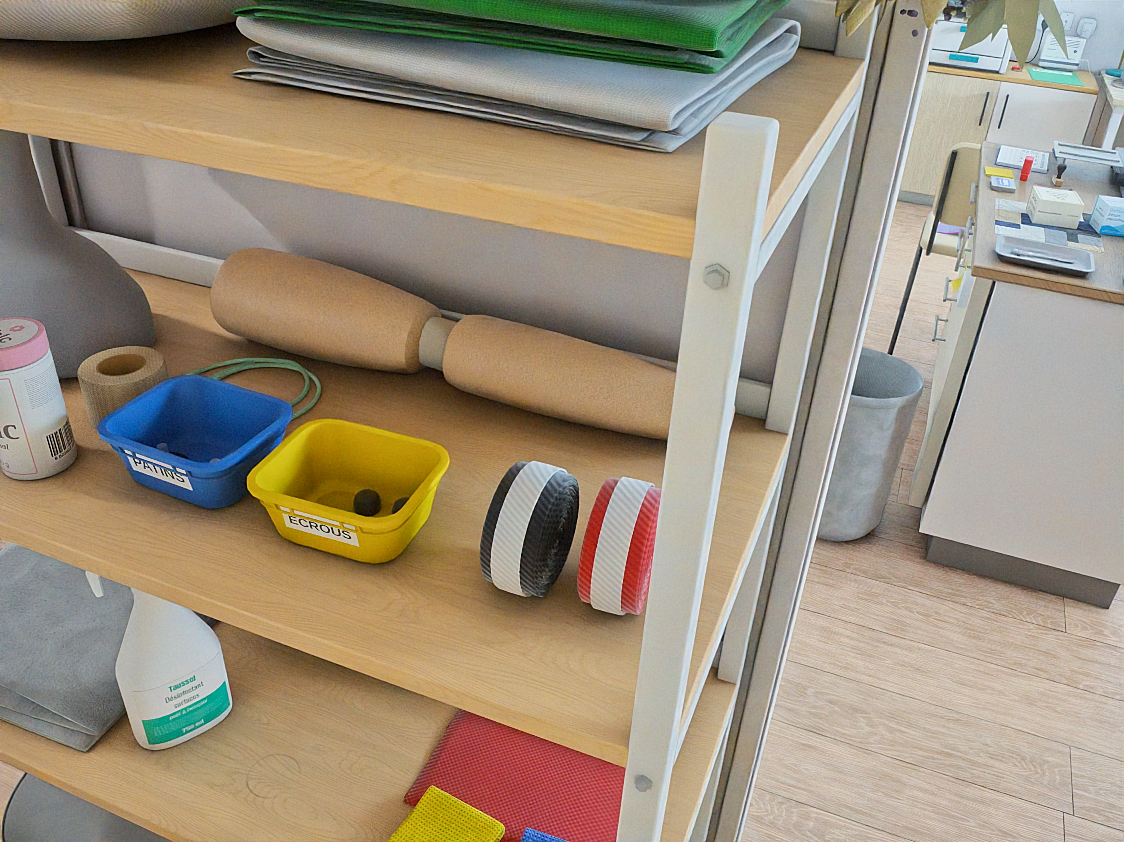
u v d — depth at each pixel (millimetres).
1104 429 2214
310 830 872
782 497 950
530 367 835
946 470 2417
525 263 941
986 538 2468
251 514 736
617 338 943
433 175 426
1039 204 2360
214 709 953
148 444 778
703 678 643
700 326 411
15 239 860
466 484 783
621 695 602
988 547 2478
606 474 805
